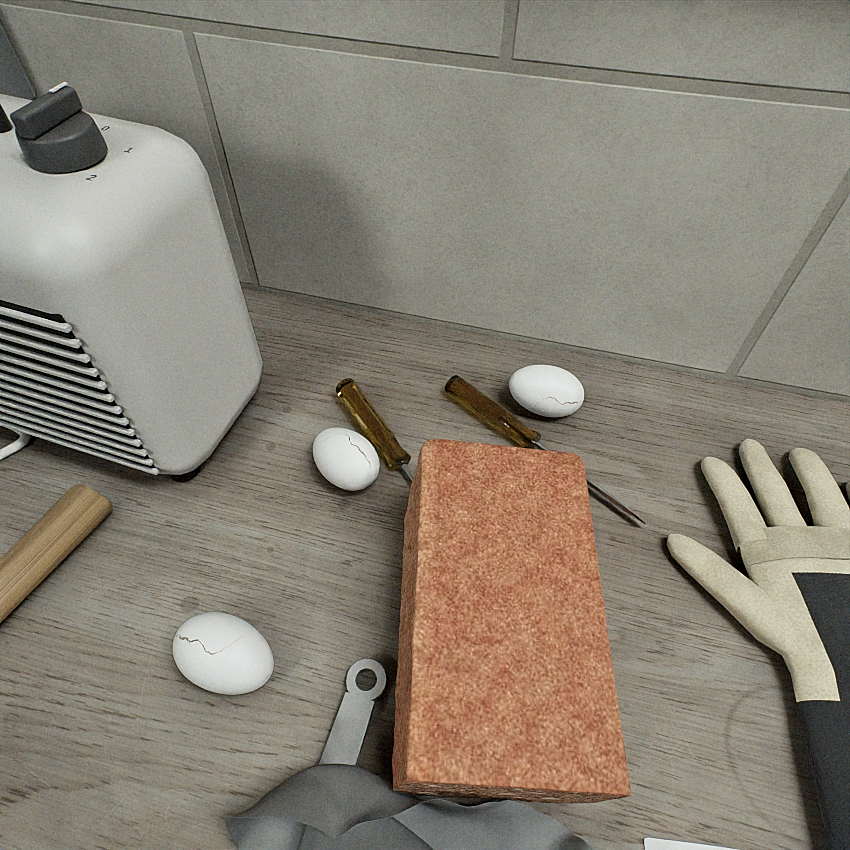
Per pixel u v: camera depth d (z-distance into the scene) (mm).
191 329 372
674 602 397
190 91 456
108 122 338
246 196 515
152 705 355
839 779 318
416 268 524
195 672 335
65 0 431
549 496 343
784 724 352
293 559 413
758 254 434
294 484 452
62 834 317
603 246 461
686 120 381
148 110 478
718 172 399
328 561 413
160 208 323
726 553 420
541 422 492
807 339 476
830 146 372
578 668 290
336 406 501
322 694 359
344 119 440
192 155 344
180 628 350
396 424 489
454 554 315
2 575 380
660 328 504
